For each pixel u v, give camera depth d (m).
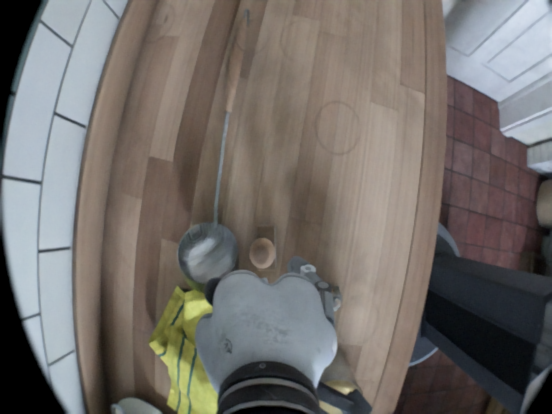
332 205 0.367
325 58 0.381
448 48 1.105
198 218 0.364
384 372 0.352
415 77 0.382
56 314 0.239
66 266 0.272
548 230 1.273
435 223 0.367
